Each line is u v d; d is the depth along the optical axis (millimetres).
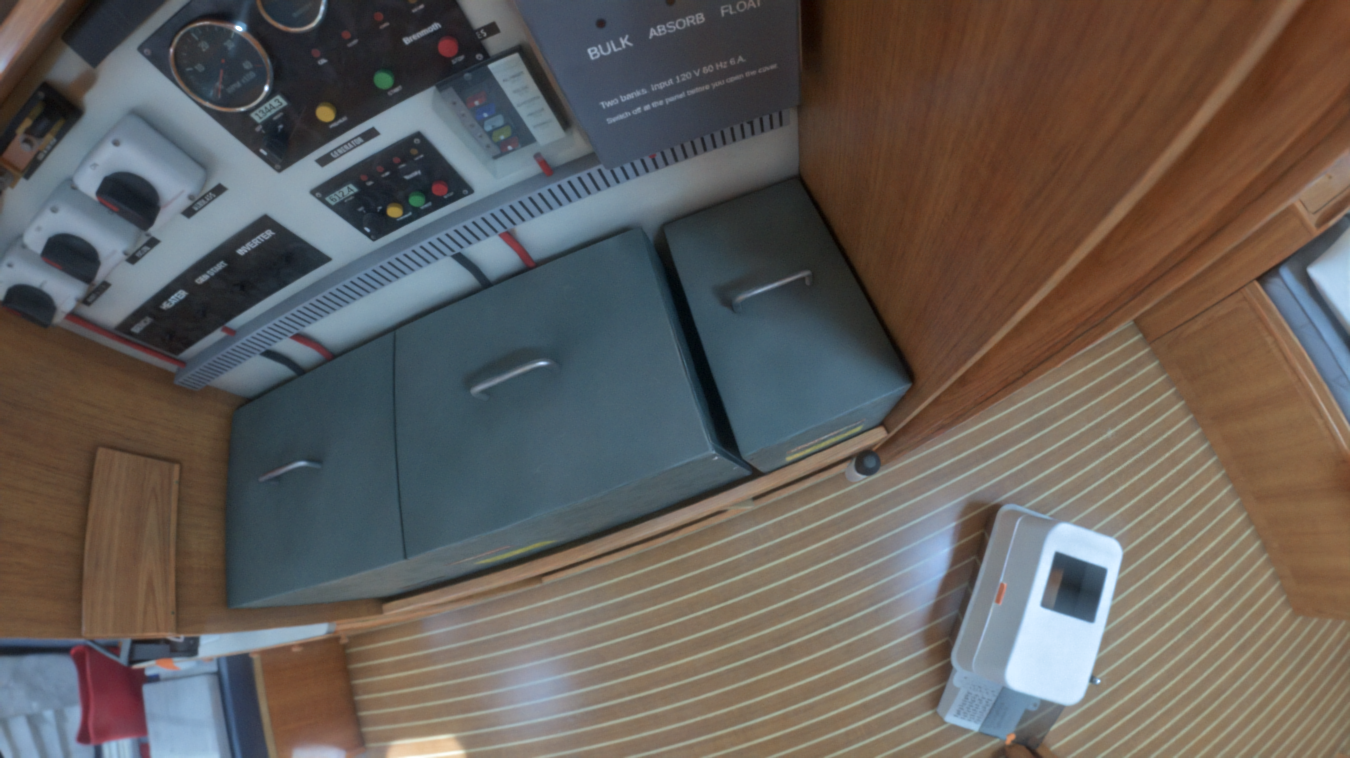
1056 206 208
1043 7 163
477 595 892
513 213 475
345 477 439
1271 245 869
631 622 1138
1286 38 107
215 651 470
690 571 1199
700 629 1126
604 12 279
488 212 457
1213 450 1213
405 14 275
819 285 568
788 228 610
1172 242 194
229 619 352
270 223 345
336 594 471
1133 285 236
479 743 962
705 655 1093
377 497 429
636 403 468
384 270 450
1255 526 1077
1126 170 160
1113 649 999
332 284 432
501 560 640
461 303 539
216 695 602
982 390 465
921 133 303
